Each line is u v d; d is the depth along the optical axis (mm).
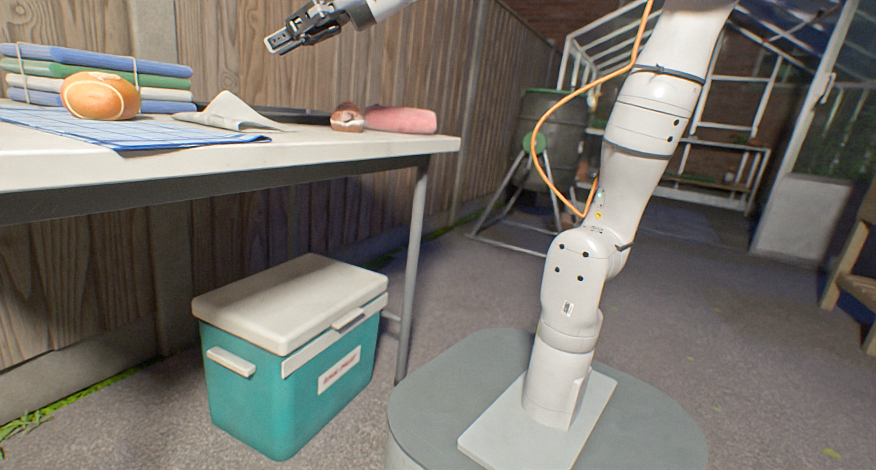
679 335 1626
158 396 1007
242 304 850
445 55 2151
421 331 1445
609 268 556
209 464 843
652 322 1712
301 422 873
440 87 2183
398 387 708
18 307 839
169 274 1092
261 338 772
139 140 386
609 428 666
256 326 781
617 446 630
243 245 1299
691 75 469
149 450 859
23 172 301
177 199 456
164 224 1048
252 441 881
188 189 465
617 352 1450
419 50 1927
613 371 825
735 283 2310
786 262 2861
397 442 595
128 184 408
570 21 5604
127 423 919
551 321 608
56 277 879
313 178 640
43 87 597
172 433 906
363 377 1095
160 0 917
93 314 966
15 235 809
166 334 1127
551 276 601
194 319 1194
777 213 2857
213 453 869
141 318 1083
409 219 2238
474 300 1731
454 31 2162
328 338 882
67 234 880
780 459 1040
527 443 604
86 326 957
